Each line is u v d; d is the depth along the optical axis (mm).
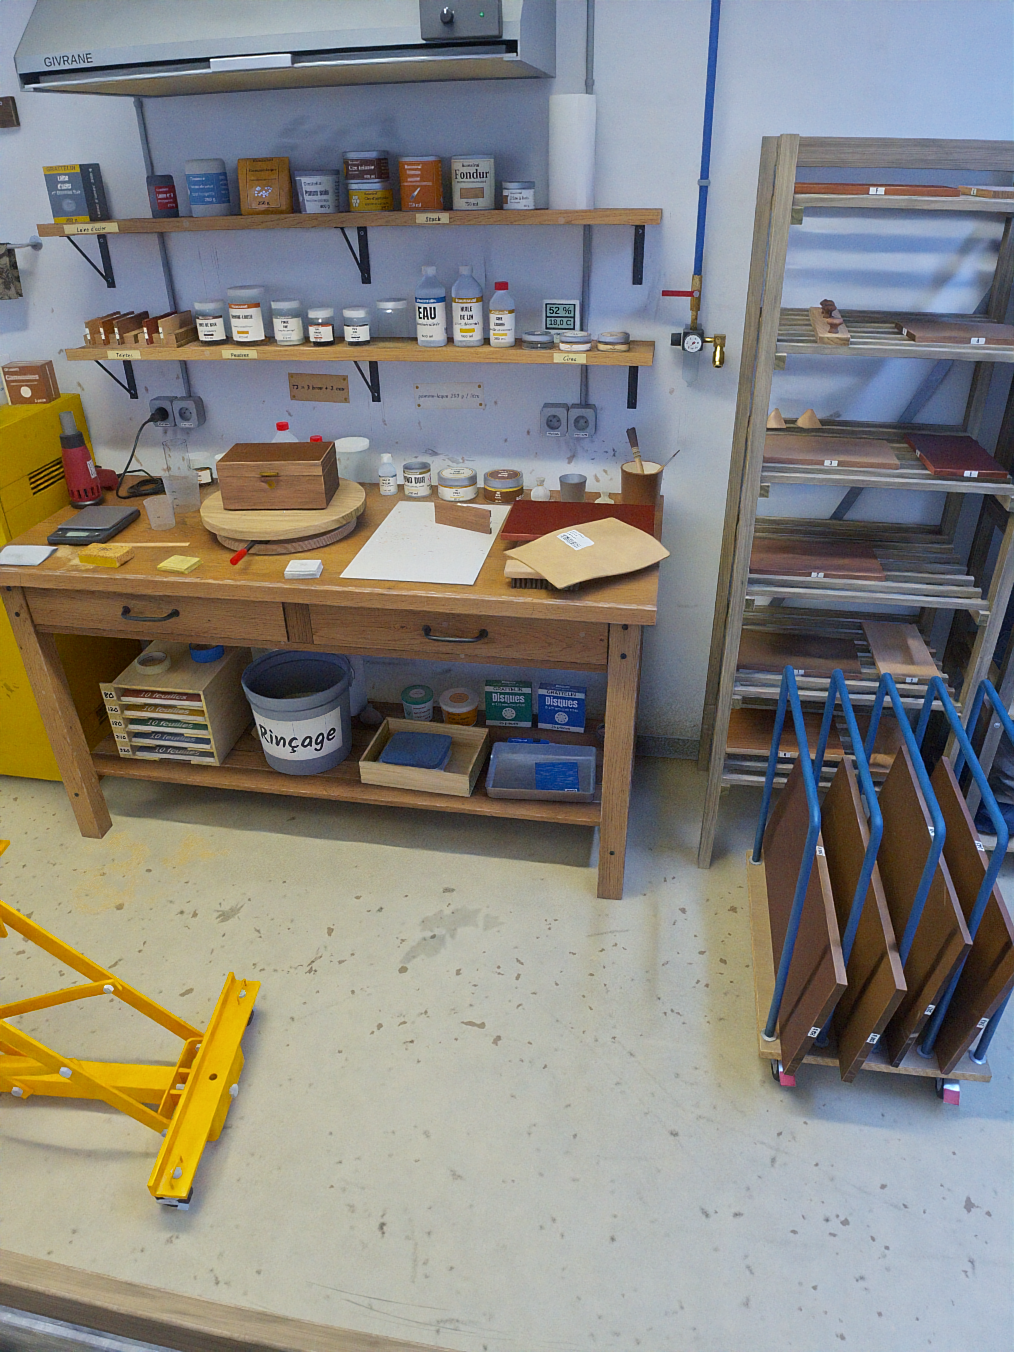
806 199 1567
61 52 1632
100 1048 1927
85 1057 1907
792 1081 1764
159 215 2115
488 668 2773
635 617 1822
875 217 1975
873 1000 1628
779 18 1814
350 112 2049
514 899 2304
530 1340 1429
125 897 2327
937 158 1840
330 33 1549
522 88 1966
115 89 1825
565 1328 1444
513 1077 1860
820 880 1777
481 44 1930
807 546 2129
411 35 1530
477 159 1938
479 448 2419
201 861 2443
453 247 2167
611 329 2203
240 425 2503
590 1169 1684
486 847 2476
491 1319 1458
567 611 1842
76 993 1783
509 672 2767
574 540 1967
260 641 2084
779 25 1821
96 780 2480
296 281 2272
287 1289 1501
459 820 2576
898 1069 1721
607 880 2263
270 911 2280
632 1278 1510
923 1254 1523
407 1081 1856
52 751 2632
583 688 2545
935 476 1835
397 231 2169
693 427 2291
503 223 1942
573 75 1936
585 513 2109
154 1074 1774
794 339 1750
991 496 2186
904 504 2295
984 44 1770
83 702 2648
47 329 2451
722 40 1853
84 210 2126
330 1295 1493
